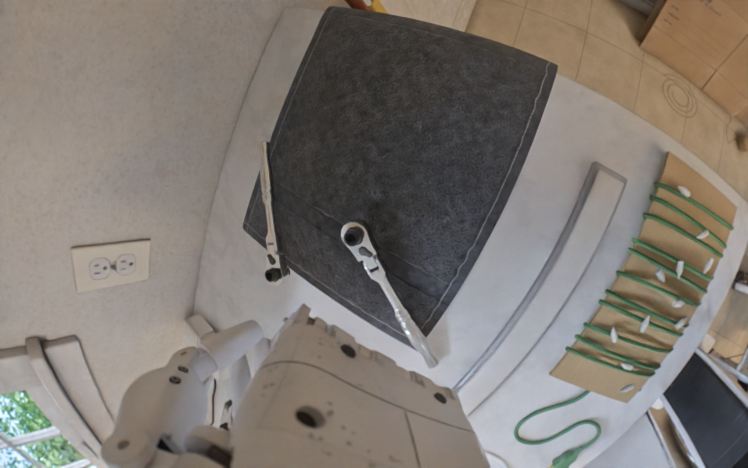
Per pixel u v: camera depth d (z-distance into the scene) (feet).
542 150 0.626
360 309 0.820
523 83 0.630
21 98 0.320
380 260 0.741
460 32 0.716
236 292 1.097
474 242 0.685
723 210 0.305
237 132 1.100
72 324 0.595
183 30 0.724
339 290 0.854
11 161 0.332
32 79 0.336
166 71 0.743
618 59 2.515
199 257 1.224
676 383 0.552
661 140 0.458
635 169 0.501
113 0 0.464
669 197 0.419
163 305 1.081
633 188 0.503
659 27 1.810
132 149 0.740
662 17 1.662
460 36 0.705
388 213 0.791
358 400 0.168
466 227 0.696
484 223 0.676
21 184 0.377
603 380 0.446
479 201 0.684
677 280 0.380
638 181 0.496
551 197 0.612
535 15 3.039
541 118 0.615
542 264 0.613
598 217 0.519
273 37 1.036
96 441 0.519
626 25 2.387
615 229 0.524
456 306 0.707
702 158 1.850
